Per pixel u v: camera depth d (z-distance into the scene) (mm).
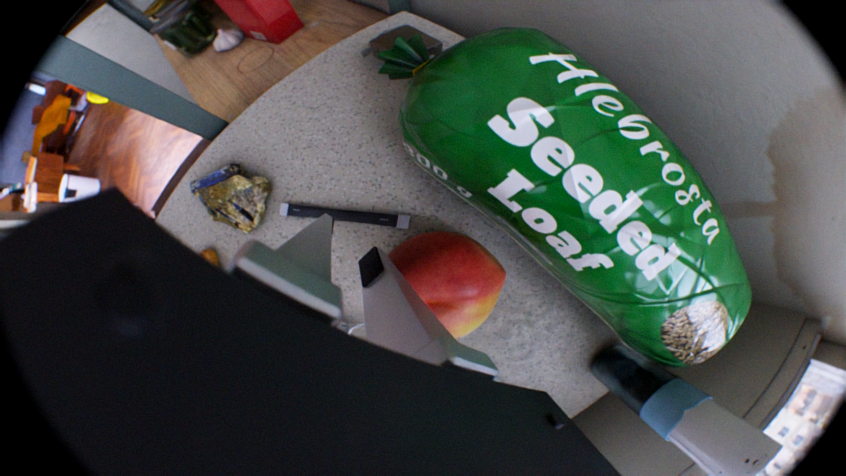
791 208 78
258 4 148
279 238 209
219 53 242
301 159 207
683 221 89
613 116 87
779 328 106
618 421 212
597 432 218
